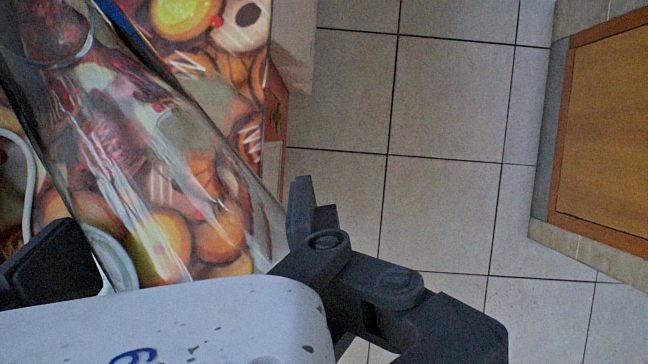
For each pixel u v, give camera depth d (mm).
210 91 368
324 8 1172
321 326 80
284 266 107
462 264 1255
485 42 1189
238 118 372
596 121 970
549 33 1188
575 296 1271
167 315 83
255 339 73
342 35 1180
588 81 1009
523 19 1183
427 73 1195
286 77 696
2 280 126
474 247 1250
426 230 1243
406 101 1202
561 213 1084
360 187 1226
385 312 100
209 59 366
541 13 1182
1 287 126
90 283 163
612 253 887
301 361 69
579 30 1056
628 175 858
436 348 85
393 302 98
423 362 82
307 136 1209
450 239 1247
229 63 366
